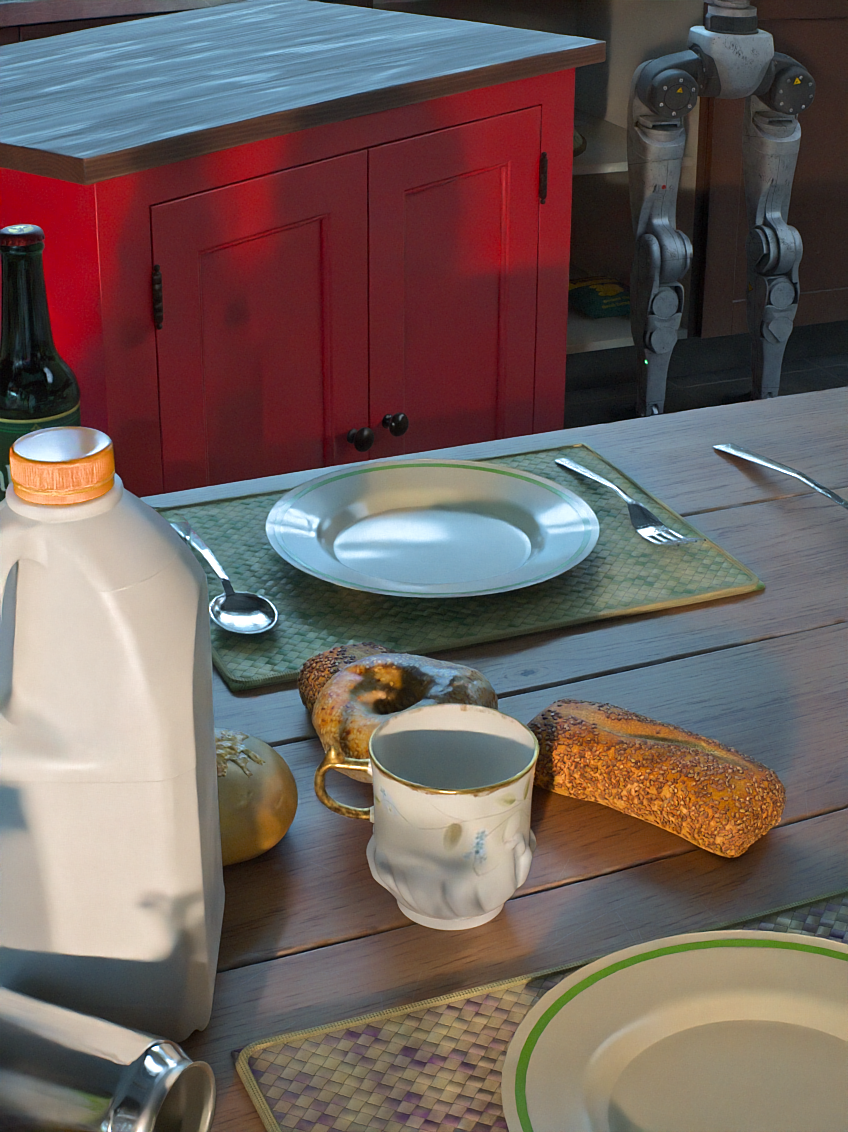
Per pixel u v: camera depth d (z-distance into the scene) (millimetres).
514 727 884
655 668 1111
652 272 3264
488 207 2280
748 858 931
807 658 1122
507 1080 748
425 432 2314
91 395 1880
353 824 960
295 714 1060
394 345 2202
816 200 3632
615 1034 785
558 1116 734
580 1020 789
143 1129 681
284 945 867
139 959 771
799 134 3279
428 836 843
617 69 3706
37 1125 689
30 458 709
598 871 923
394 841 856
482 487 1311
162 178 1835
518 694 1086
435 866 849
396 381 2225
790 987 811
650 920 885
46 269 1879
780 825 961
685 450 1420
